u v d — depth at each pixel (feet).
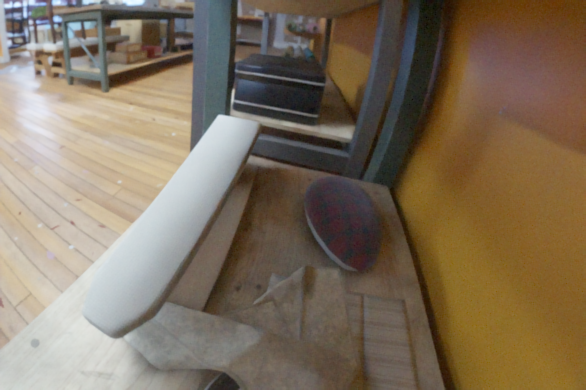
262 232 1.173
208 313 0.750
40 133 3.835
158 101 5.567
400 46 1.727
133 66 6.987
